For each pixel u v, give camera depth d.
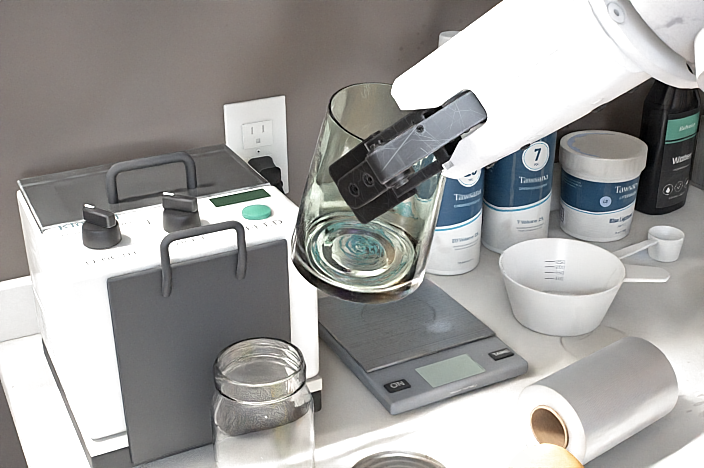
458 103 0.360
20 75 0.906
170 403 0.773
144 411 0.765
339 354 0.941
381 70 1.084
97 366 0.739
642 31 0.322
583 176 1.145
